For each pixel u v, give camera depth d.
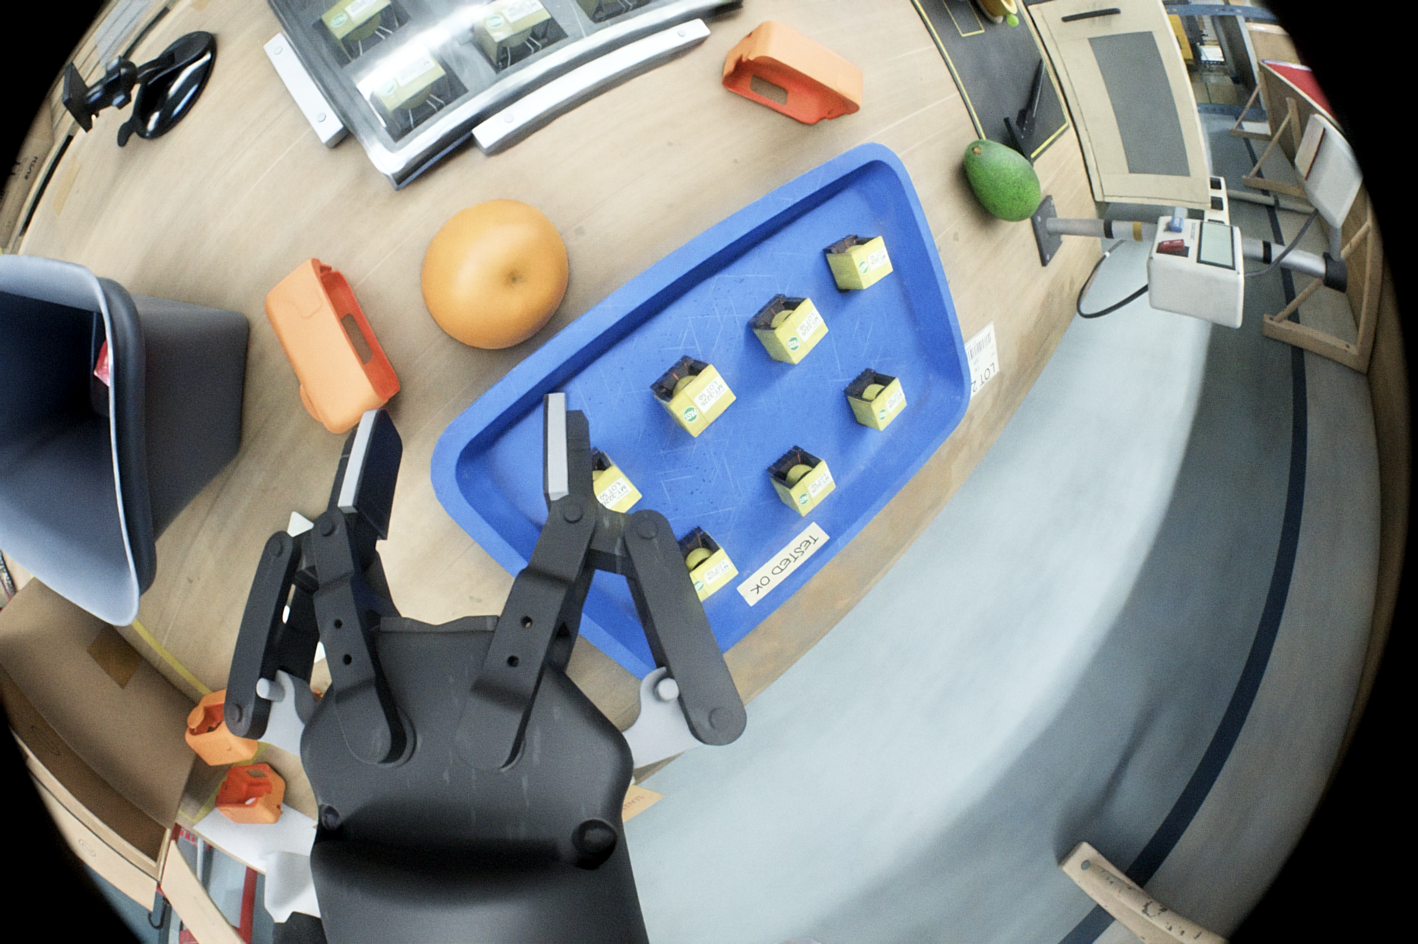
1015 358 0.422
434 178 0.184
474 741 0.067
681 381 0.249
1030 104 0.319
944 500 0.430
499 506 0.237
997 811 0.208
